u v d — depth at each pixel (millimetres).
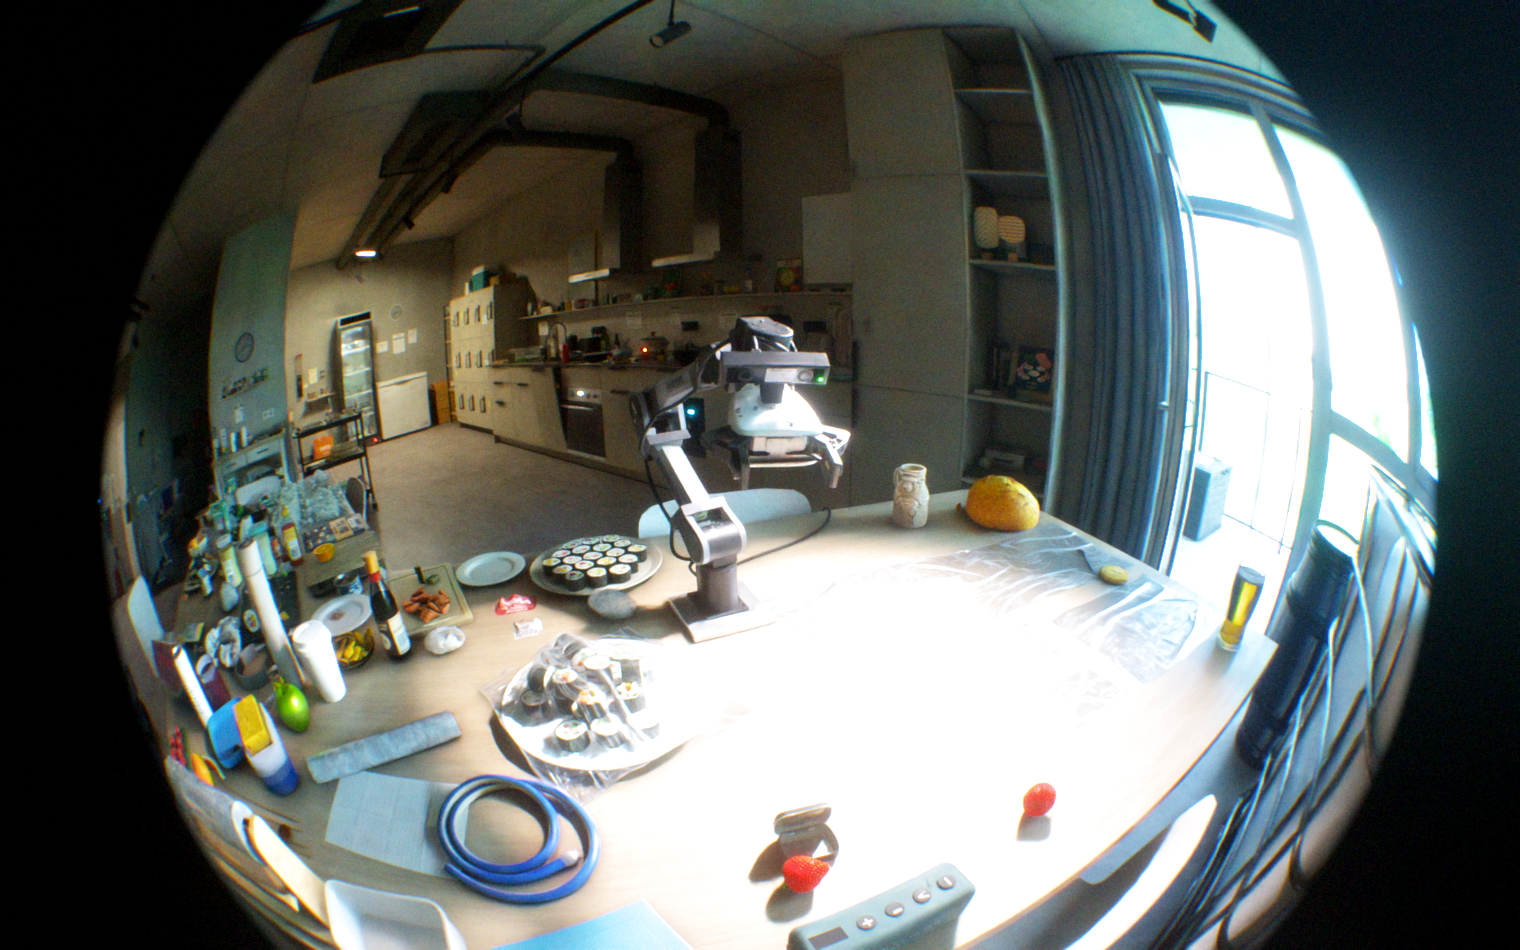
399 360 6740
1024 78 1972
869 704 733
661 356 3840
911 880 385
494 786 537
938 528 1325
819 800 568
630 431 4048
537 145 3290
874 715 711
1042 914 557
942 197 2197
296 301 4819
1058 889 393
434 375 7325
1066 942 381
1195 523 2874
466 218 5887
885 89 2122
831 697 753
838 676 800
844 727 691
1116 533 2341
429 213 4978
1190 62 832
